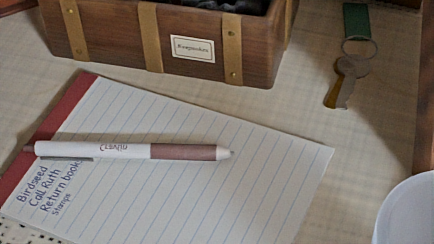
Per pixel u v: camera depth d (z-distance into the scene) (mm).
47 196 445
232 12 490
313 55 529
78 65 524
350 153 472
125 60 514
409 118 491
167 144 457
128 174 455
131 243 424
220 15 463
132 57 510
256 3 496
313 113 494
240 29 465
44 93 507
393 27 549
